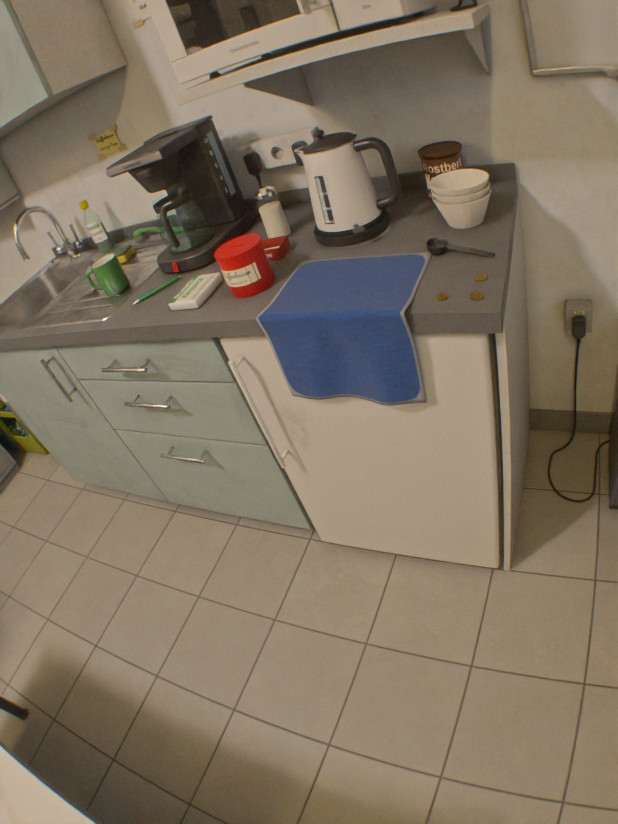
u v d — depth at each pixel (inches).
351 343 35.79
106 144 57.87
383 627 53.05
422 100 41.97
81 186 64.72
